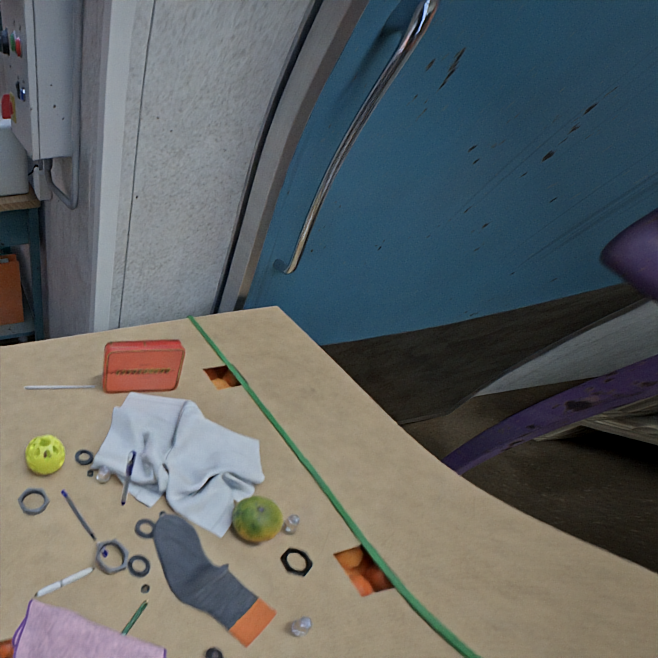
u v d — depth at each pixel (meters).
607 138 1.173
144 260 1.168
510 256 1.356
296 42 0.888
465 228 1.230
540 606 0.655
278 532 0.691
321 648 0.600
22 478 0.814
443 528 0.728
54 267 1.701
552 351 1.979
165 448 0.854
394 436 0.873
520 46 0.969
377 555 0.689
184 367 1.030
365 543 0.704
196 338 1.107
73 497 0.784
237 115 0.944
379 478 0.801
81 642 0.590
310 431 0.885
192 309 1.331
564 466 1.867
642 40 1.051
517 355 1.770
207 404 0.943
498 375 1.858
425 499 0.767
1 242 1.755
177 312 1.325
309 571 0.681
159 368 0.924
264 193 1.006
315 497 0.776
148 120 0.910
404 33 0.826
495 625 0.632
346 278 1.249
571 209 1.292
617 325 1.924
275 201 1.013
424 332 1.526
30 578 0.682
